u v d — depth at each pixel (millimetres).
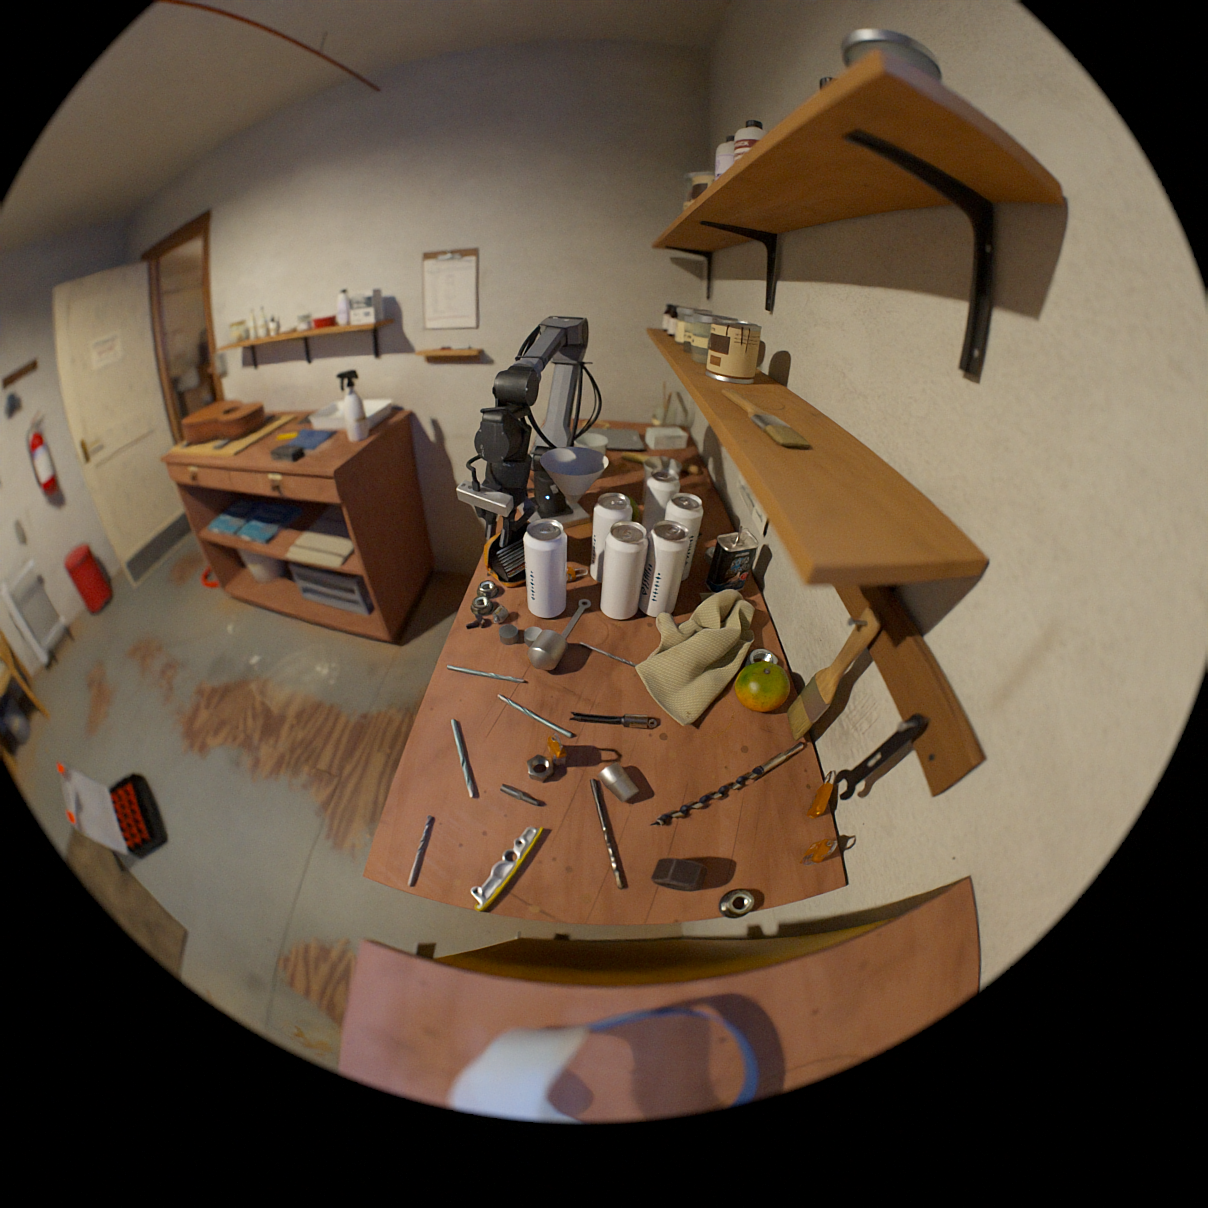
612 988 94
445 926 579
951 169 145
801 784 370
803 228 548
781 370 696
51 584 763
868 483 320
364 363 1543
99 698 675
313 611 1558
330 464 1132
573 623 643
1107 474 96
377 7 473
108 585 1244
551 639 554
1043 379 156
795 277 607
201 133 726
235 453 1165
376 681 1383
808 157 241
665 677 530
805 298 578
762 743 436
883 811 245
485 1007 72
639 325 1432
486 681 529
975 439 243
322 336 1486
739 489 892
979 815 124
